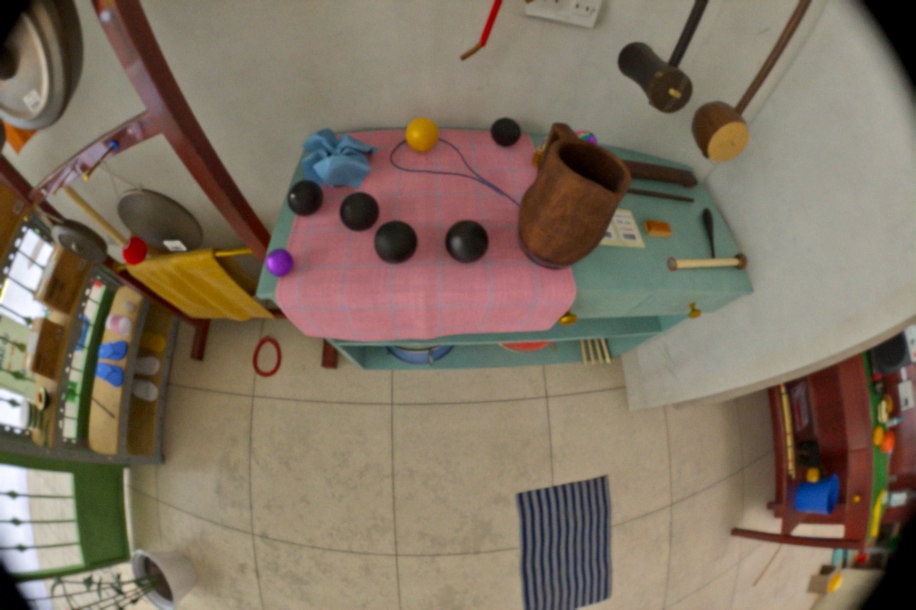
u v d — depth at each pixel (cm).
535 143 57.8
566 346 111.8
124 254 44.9
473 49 38.3
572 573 80.6
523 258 45.0
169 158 51.7
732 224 57.7
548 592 77.4
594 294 44.9
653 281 45.1
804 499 49.0
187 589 55.7
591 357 109.5
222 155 56.4
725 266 48.2
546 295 43.2
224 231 84.0
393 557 83.8
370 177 50.9
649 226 48.5
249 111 47.6
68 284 49.4
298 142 58.3
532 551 85.6
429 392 110.6
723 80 36.0
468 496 95.2
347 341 74.5
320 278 41.9
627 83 44.5
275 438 99.0
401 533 88.1
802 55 18.0
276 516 86.0
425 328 48.2
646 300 49.5
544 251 39.7
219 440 95.6
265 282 41.8
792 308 39.5
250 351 112.4
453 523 90.7
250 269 108.4
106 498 60.3
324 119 53.8
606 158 32.7
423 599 76.5
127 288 88.8
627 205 52.1
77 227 33.6
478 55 42.9
